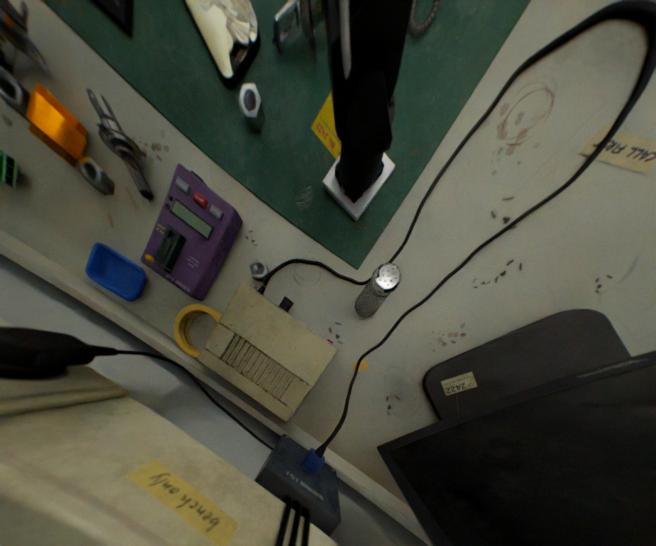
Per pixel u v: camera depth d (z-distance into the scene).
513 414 0.207
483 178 0.300
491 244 0.307
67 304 0.347
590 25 0.282
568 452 0.153
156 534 0.121
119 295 0.358
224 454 0.244
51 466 0.124
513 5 0.285
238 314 0.288
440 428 0.234
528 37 0.288
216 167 0.334
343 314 0.338
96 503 0.119
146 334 0.327
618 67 0.285
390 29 0.178
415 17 0.293
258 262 0.326
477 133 0.297
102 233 0.365
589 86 0.287
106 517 0.116
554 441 0.164
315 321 0.344
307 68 0.307
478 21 0.288
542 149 0.294
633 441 0.148
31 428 0.136
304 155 0.316
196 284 0.323
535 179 0.296
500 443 0.180
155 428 0.181
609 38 0.284
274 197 0.327
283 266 0.323
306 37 0.295
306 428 0.368
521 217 0.296
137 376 0.278
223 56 0.309
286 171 0.321
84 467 0.130
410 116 0.300
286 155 0.319
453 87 0.294
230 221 0.308
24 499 0.111
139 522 0.121
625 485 0.128
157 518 0.127
